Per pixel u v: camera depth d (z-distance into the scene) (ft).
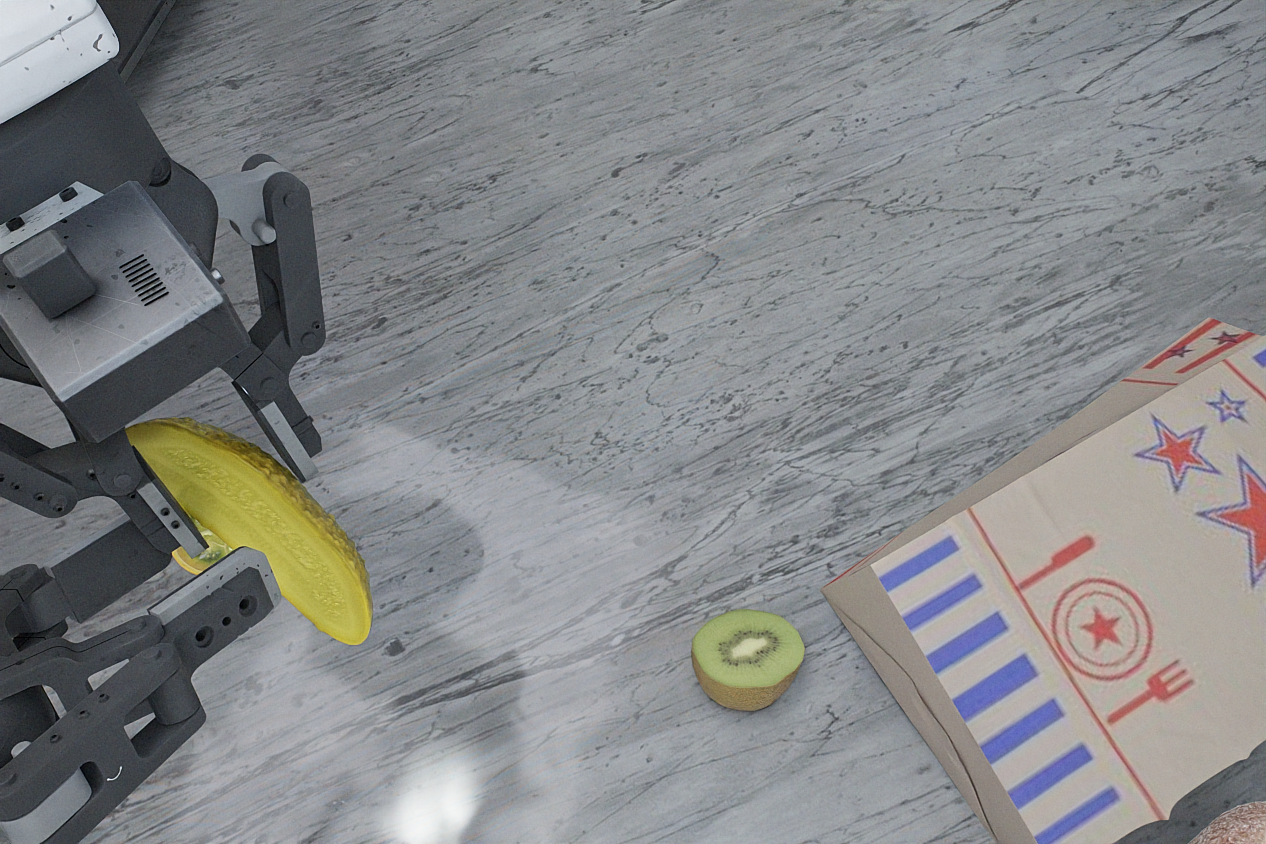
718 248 2.529
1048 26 2.744
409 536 2.294
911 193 2.576
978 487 2.215
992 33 2.738
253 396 1.287
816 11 2.768
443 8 2.784
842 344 2.440
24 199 0.981
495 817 2.095
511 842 2.079
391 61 2.727
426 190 2.593
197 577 1.220
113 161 1.030
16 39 0.776
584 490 2.326
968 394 2.394
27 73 0.788
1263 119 2.639
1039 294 2.479
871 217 2.554
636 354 2.437
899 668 1.967
